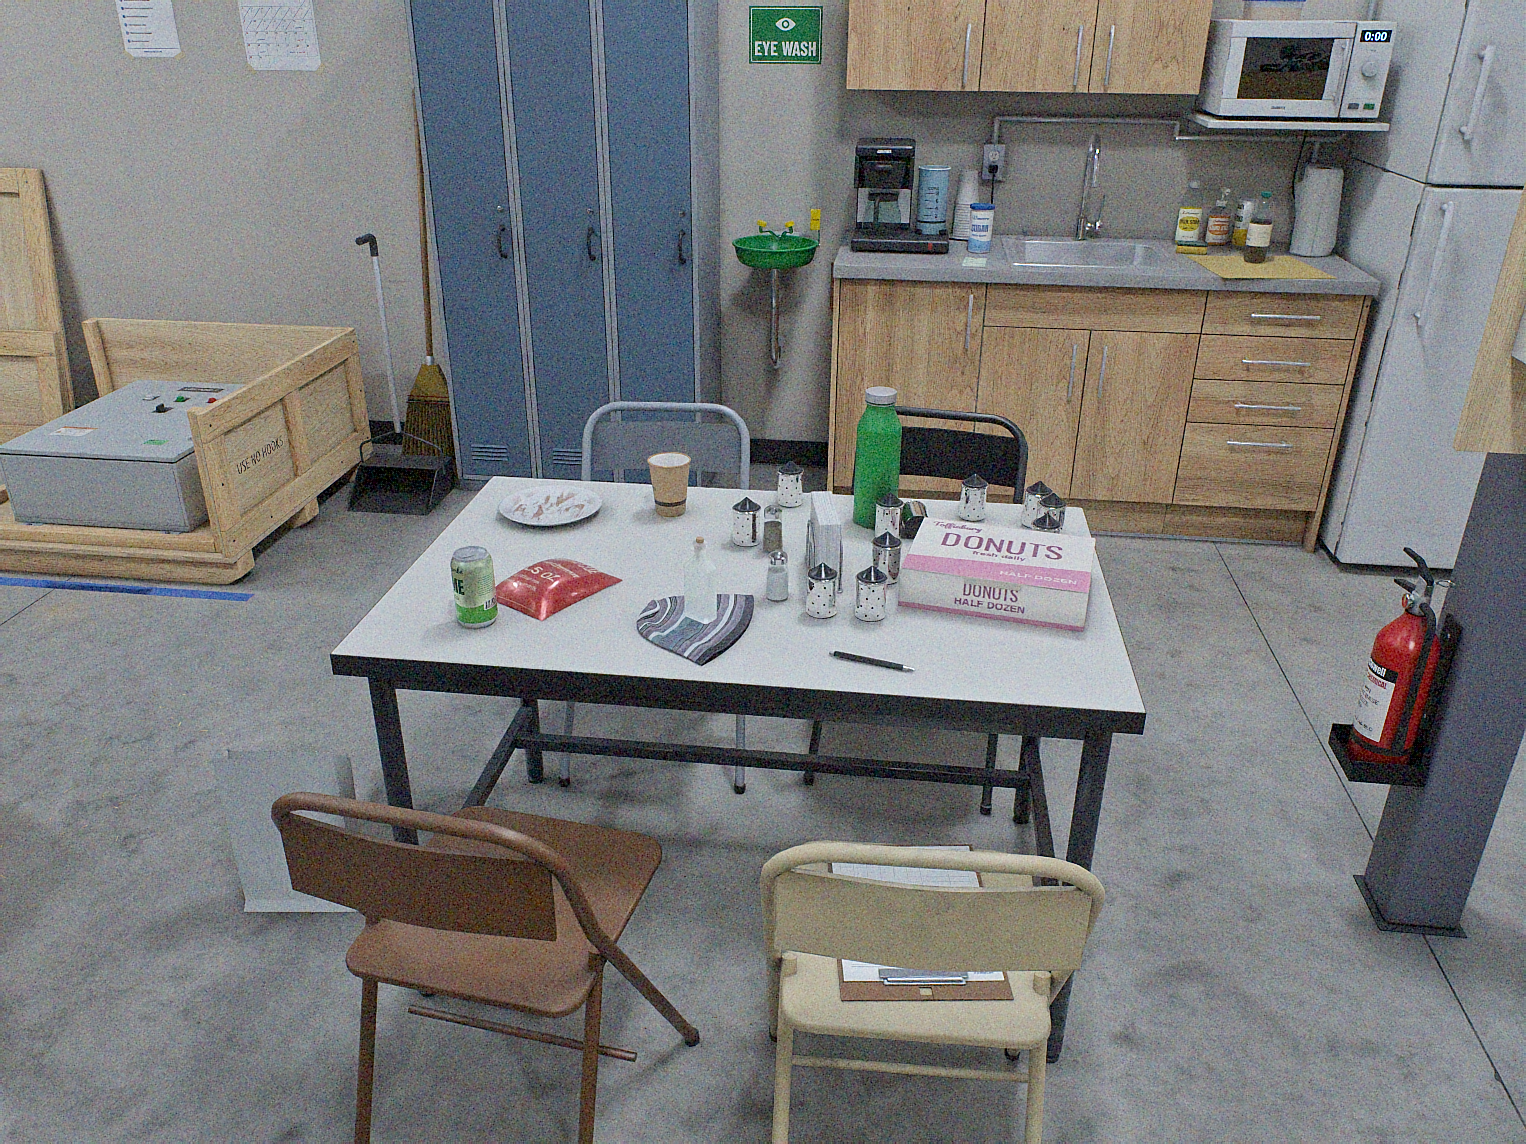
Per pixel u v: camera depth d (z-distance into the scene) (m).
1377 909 2.365
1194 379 3.721
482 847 1.829
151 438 3.797
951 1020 1.522
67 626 3.413
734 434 2.794
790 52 4.006
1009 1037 1.497
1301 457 3.784
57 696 3.069
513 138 3.797
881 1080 1.987
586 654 1.803
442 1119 1.913
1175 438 3.810
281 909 2.346
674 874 2.455
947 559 1.952
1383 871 2.342
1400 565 3.732
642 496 2.383
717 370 4.429
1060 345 3.729
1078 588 1.857
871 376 3.851
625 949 2.259
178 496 3.700
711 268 4.158
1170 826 2.608
